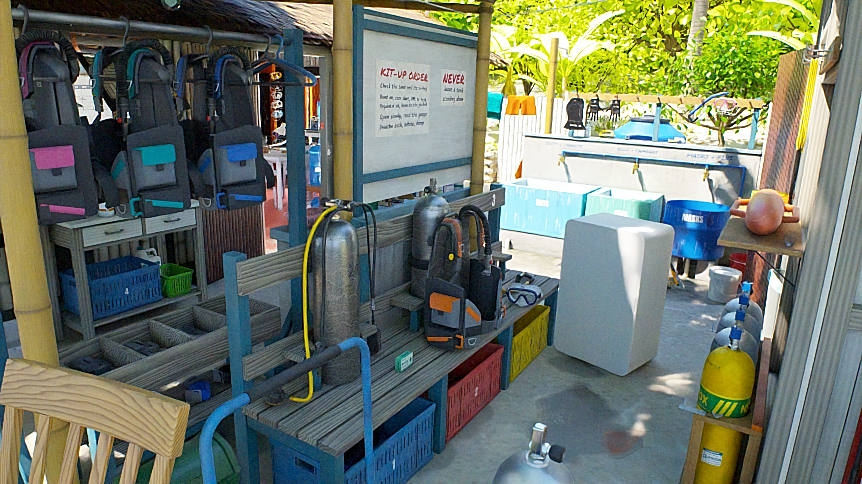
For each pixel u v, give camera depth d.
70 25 3.592
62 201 1.698
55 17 1.765
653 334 3.428
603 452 2.620
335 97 2.455
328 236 2.116
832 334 1.792
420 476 2.418
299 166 2.774
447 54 3.316
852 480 1.721
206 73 2.162
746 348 2.258
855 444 1.801
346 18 2.371
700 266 5.163
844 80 1.647
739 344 2.266
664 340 3.870
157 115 2.042
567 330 3.567
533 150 6.338
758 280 4.378
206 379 2.755
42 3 3.088
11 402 1.178
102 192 2.007
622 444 2.685
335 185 2.555
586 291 3.421
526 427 2.805
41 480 1.156
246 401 1.215
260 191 2.314
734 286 4.587
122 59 1.872
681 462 2.557
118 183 1.947
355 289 2.209
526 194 5.815
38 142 1.658
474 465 2.503
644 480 2.429
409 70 3.020
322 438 1.927
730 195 5.373
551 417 2.899
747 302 2.471
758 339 2.458
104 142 2.153
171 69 2.001
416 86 3.099
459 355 2.554
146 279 3.748
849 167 1.684
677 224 5.137
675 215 5.154
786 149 3.976
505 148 10.213
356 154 2.723
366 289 2.639
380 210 2.985
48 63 1.623
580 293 3.455
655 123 5.633
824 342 1.809
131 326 2.440
